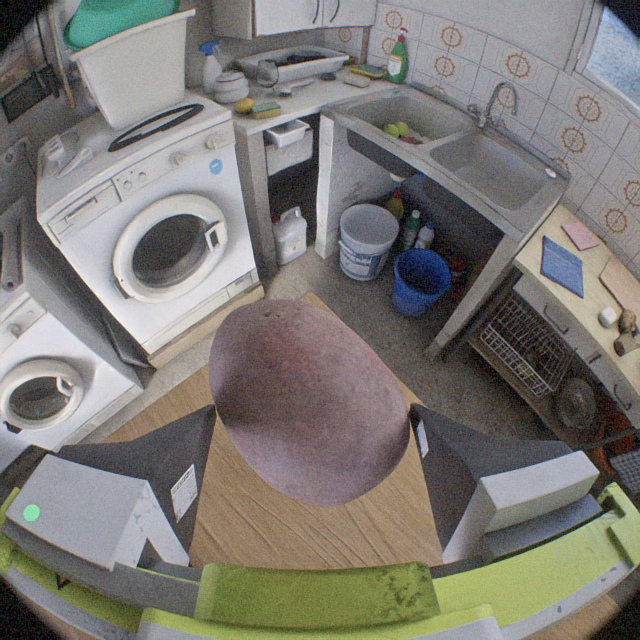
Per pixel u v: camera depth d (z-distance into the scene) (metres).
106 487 0.058
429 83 1.127
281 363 0.111
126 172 0.662
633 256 0.818
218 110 0.748
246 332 0.120
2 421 0.690
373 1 0.942
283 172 1.989
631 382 0.620
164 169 0.742
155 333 1.198
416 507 0.309
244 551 0.277
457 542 0.071
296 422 0.106
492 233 0.858
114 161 0.633
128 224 0.784
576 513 0.056
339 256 1.736
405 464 0.335
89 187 0.609
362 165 1.341
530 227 0.729
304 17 0.874
